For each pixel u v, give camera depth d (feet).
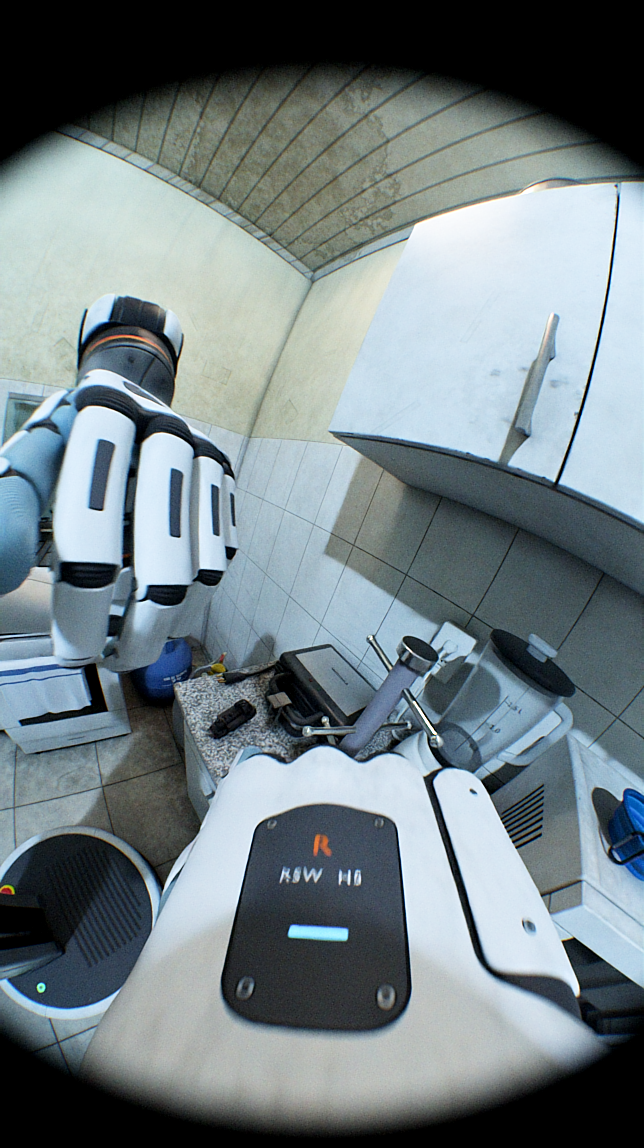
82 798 1.932
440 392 0.781
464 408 0.728
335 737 1.408
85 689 1.983
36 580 0.625
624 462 0.385
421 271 0.671
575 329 0.358
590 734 1.001
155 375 0.306
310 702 1.585
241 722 1.413
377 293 1.838
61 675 1.735
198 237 1.338
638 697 0.801
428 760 1.081
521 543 1.380
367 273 1.861
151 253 1.223
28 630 0.607
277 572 3.358
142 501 0.183
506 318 0.510
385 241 1.487
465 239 0.457
